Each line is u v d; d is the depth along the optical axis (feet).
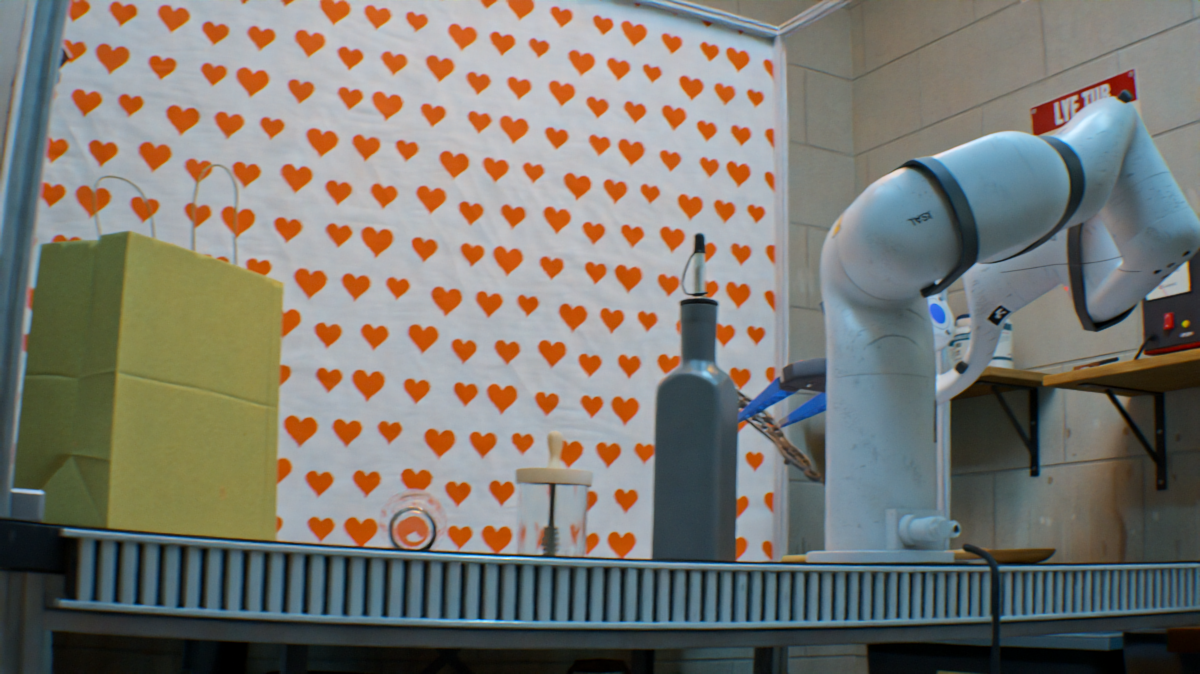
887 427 3.448
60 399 4.149
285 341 6.322
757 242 7.753
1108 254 4.134
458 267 6.822
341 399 6.410
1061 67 8.553
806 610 2.985
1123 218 3.857
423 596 2.562
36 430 4.158
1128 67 8.000
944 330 4.801
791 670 9.483
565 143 7.245
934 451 3.511
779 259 7.748
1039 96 8.725
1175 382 7.094
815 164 10.352
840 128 10.545
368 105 6.727
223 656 6.738
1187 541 7.178
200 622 2.460
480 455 6.710
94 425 4.045
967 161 3.378
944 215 3.325
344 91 6.675
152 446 4.149
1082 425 8.062
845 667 9.722
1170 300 6.603
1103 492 7.827
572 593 2.715
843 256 3.532
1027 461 8.462
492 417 6.776
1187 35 7.566
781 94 7.947
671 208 7.504
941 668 6.905
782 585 2.955
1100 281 4.126
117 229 6.008
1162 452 7.429
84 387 4.122
